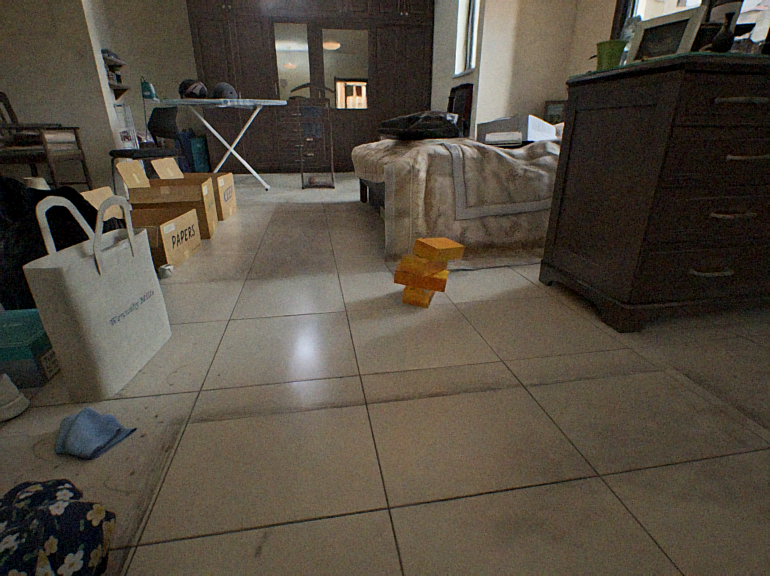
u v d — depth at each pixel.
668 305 1.234
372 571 0.577
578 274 1.432
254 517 0.658
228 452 0.793
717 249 1.198
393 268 1.840
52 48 3.284
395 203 1.833
